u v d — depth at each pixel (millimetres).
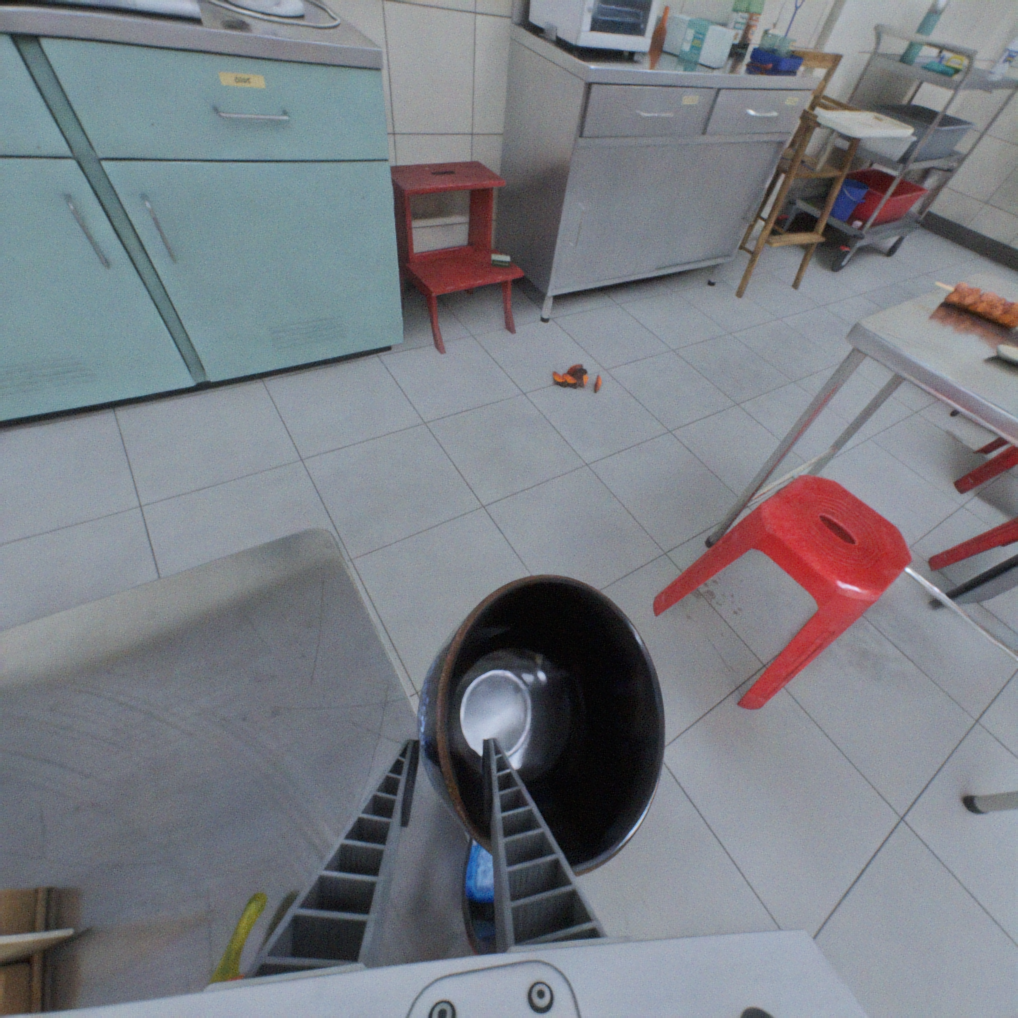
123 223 1140
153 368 1366
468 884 182
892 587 1509
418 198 1856
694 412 1899
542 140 1695
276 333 1480
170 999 67
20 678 338
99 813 301
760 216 2824
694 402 1940
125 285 1204
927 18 2510
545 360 1949
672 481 1640
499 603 196
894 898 998
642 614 1305
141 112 1025
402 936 287
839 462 1855
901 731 1220
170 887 286
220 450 1409
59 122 993
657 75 1569
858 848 1042
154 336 1313
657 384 1974
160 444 1388
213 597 392
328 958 101
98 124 1007
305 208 1292
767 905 953
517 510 1453
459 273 1770
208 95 1058
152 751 323
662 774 1065
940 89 3225
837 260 2944
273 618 389
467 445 1586
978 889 1037
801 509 1009
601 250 1981
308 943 102
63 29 903
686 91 1666
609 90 1512
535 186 1808
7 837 290
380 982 70
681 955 77
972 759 1208
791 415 1996
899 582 1526
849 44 2448
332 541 441
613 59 1550
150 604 381
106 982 262
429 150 1761
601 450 1676
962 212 3639
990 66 3321
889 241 3536
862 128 2069
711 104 1775
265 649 373
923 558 1609
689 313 2394
